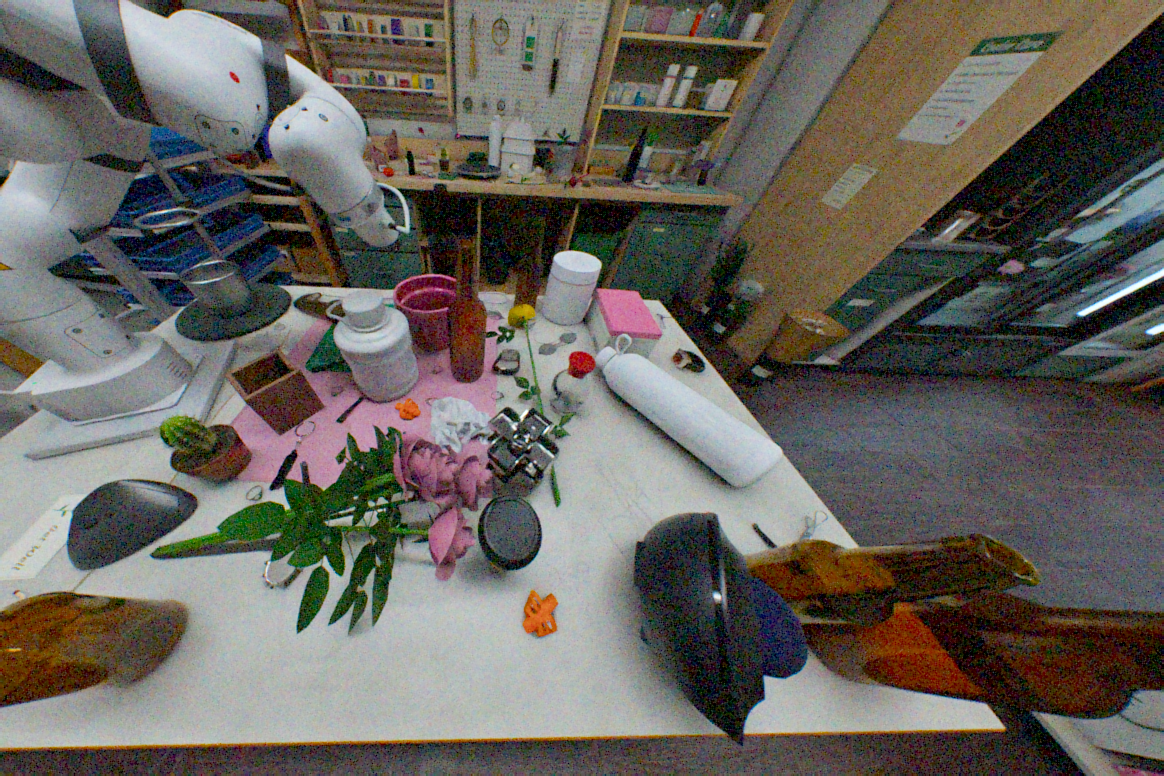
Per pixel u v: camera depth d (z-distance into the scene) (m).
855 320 1.549
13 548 0.321
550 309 0.672
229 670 0.264
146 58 0.219
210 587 0.305
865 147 1.338
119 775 0.687
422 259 1.991
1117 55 1.041
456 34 1.601
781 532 0.373
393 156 1.934
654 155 2.026
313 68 1.697
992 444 1.524
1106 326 1.584
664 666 0.236
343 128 0.298
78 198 0.357
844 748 0.770
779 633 0.216
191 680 0.258
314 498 0.260
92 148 0.277
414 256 1.937
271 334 0.608
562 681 0.269
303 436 0.435
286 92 0.287
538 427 0.364
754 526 0.372
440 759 0.726
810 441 1.481
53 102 0.241
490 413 0.487
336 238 1.845
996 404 1.744
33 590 0.297
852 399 1.714
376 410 0.480
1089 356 1.767
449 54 1.560
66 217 0.360
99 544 0.306
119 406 0.419
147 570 0.313
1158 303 1.467
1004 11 0.988
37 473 0.381
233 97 0.251
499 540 0.262
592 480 0.411
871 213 1.309
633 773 0.725
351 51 1.659
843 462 1.402
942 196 1.108
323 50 1.617
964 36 1.069
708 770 0.734
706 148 1.850
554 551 0.345
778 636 0.216
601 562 0.339
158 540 0.333
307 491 0.254
